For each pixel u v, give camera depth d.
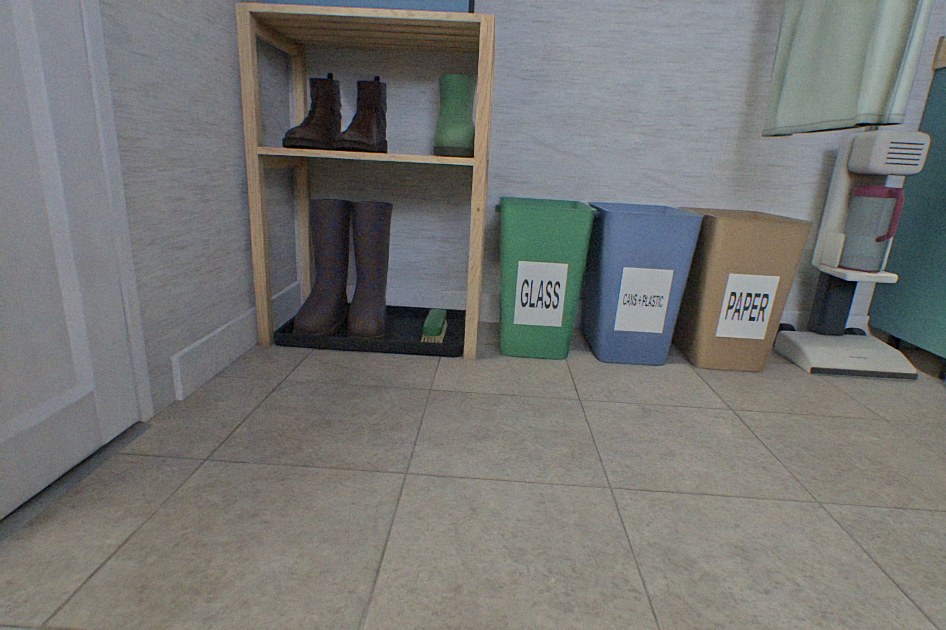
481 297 1.693
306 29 1.317
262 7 1.167
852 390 1.318
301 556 0.681
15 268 0.718
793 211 1.591
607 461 0.940
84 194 0.808
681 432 1.059
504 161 1.586
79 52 0.782
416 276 1.698
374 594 0.628
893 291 1.564
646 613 0.622
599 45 1.486
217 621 0.581
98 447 0.872
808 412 1.180
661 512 0.807
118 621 0.575
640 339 1.384
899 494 0.888
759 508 0.830
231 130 1.236
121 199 0.886
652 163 1.569
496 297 1.691
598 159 1.573
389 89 1.542
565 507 0.807
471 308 1.343
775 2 1.438
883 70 0.952
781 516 0.813
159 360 1.017
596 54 1.493
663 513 0.805
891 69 0.954
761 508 0.830
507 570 0.676
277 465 0.874
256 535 0.714
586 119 1.543
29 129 0.726
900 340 1.604
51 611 0.582
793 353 1.481
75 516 0.731
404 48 1.483
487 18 1.154
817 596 0.661
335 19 1.203
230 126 1.230
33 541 0.682
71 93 0.772
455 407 1.113
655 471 0.916
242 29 1.181
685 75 1.499
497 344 1.511
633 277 1.328
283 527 0.731
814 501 0.857
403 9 1.190
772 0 1.437
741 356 1.387
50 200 0.762
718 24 1.459
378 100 1.422
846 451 1.019
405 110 1.557
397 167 1.604
